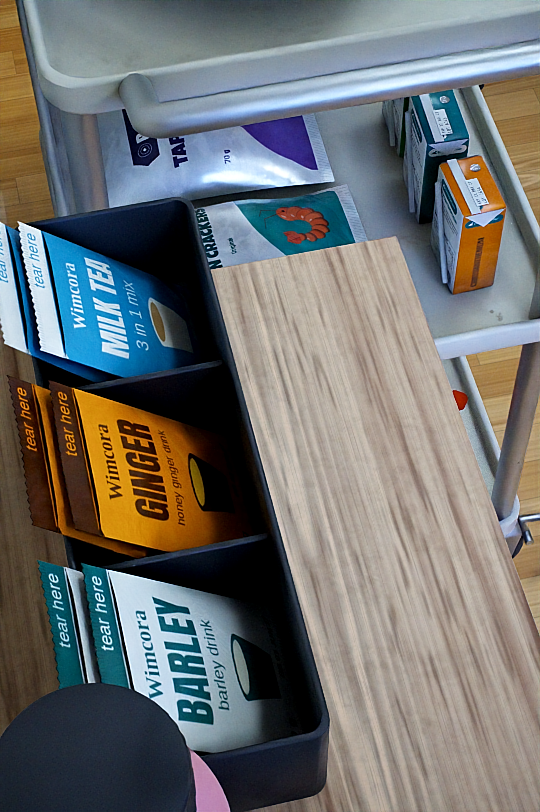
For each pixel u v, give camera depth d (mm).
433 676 629
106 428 629
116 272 694
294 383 711
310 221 1398
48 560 661
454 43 1059
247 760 554
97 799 378
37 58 1031
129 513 608
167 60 1059
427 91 984
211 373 657
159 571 608
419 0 1090
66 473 602
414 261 1423
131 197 1441
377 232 1443
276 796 589
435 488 679
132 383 650
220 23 1079
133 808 376
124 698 392
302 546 664
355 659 634
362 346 723
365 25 1076
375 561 659
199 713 570
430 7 1085
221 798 421
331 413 702
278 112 969
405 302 737
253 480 633
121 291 687
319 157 1472
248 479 653
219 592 633
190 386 661
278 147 1455
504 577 654
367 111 1530
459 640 638
